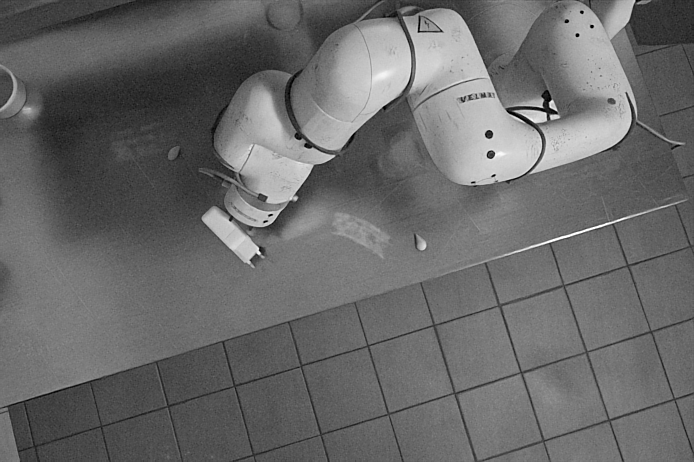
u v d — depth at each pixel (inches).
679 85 71.86
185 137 35.95
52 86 36.42
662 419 67.17
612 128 23.78
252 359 68.41
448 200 35.34
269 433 67.38
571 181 35.42
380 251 35.01
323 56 20.08
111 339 34.53
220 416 67.65
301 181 28.24
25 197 35.59
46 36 36.82
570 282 69.18
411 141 35.79
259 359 68.40
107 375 34.30
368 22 20.21
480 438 67.13
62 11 18.90
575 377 67.81
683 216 69.95
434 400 67.72
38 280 34.99
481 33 36.58
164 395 68.05
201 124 36.04
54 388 34.22
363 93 20.03
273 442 67.26
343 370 68.14
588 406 67.41
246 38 36.67
